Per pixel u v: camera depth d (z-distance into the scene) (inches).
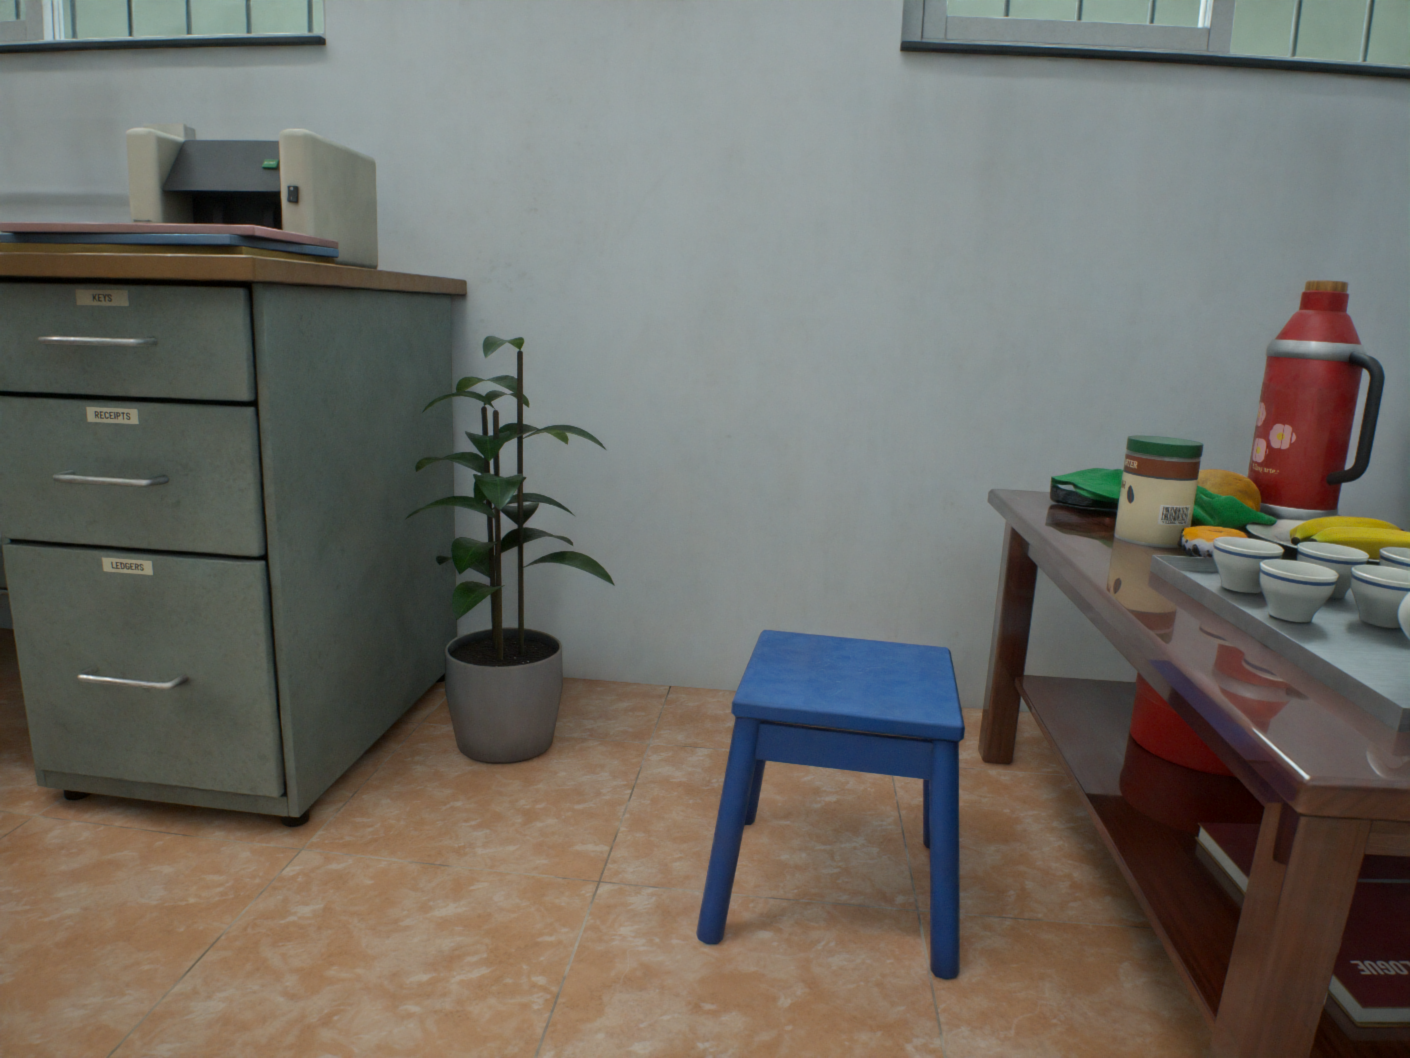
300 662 47.20
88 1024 34.46
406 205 64.57
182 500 43.75
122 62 64.07
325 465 48.56
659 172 62.50
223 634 45.16
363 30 62.12
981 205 61.04
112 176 66.02
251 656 45.29
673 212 63.01
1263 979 24.10
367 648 54.94
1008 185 60.59
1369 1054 27.58
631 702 67.48
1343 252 59.44
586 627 70.45
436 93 62.65
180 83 64.05
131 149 50.12
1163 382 62.46
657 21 60.31
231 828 48.61
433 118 63.05
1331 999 30.05
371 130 63.61
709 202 62.64
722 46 60.30
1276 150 58.46
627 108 61.75
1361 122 57.54
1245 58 56.72
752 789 50.82
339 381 49.45
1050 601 66.63
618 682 71.04
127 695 46.52
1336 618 33.80
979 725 66.01
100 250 41.26
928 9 61.20
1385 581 32.02
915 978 39.79
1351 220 58.94
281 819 49.79
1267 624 30.65
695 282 63.94
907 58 59.41
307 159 50.02
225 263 39.59
